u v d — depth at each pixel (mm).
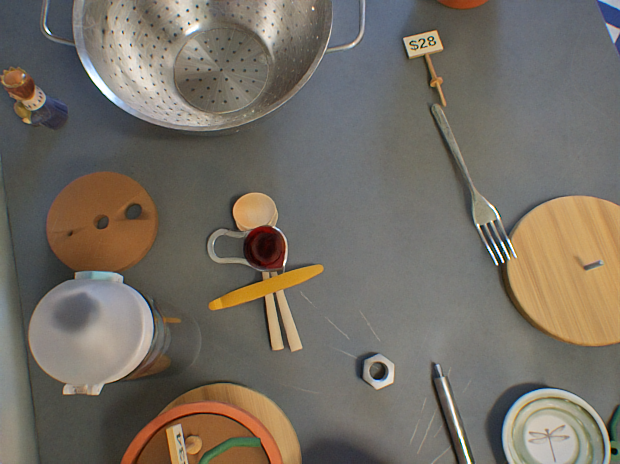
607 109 637
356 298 589
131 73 593
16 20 669
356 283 592
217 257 594
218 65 632
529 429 549
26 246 605
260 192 617
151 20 615
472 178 619
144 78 604
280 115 639
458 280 592
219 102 621
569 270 578
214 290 592
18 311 628
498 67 650
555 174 619
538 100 640
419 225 607
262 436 455
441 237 604
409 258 598
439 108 633
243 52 636
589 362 572
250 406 549
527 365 572
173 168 624
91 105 643
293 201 614
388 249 601
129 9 595
